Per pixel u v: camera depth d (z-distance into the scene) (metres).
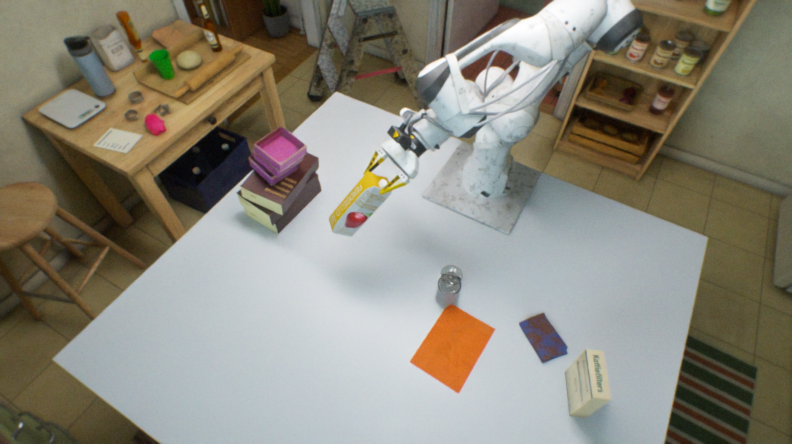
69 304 2.172
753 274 2.293
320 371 1.171
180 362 1.182
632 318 1.264
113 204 2.311
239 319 1.255
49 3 1.784
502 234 1.431
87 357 1.189
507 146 1.345
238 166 2.544
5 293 2.105
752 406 1.911
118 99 1.913
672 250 1.399
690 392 1.939
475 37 3.552
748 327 2.122
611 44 1.007
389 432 1.085
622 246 1.407
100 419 1.865
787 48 2.114
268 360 1.187
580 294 1.307
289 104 3.058
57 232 2.206
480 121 0.996
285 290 1.309
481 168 1.418
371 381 1.156
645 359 1.194
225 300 1.289
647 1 2.039
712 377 1.977
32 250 1.721
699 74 2.176
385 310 1.274
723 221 2.491
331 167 1.599
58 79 1.926
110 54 1.964
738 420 1.873
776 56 2.157
